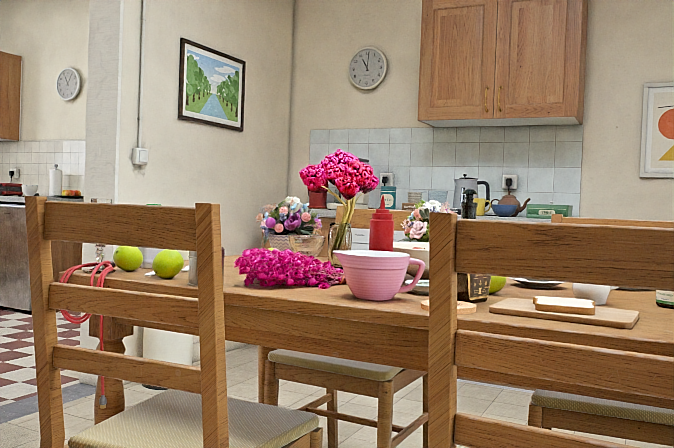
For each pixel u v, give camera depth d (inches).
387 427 72.81
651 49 137.51
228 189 153.10
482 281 49.26
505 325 41.05
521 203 149.73
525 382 42.89
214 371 41.66
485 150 153.40
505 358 33.62
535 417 66.04
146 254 64.36
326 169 70.34
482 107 140.84
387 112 164.86
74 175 215.04
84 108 213.18
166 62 131.65
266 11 164.40
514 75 137.84
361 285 48.14
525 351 33.11
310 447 56.32
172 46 133.06
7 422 101.60
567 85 132.89
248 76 158.47
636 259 29.97
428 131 159.71
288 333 51.09
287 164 177.42
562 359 32.20
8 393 116.24
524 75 136.81
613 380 31.03
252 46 159.43
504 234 33.02
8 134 223.09
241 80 155.26
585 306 43.00
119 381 60.70
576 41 132.03
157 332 121.61
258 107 163.11
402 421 109.44
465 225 34.04
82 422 103.04
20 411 106.92
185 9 136.17
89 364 46.74
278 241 79.92
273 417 56.01
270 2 165.90
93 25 122.47
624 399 40.18
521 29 137.01
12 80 223.49
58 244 197.80
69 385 122.68
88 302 46.07
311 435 56.27
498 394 127.63
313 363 76.92
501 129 151.67
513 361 33.41
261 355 85.70
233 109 152.85
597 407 63.36
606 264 30.62
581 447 32.23
